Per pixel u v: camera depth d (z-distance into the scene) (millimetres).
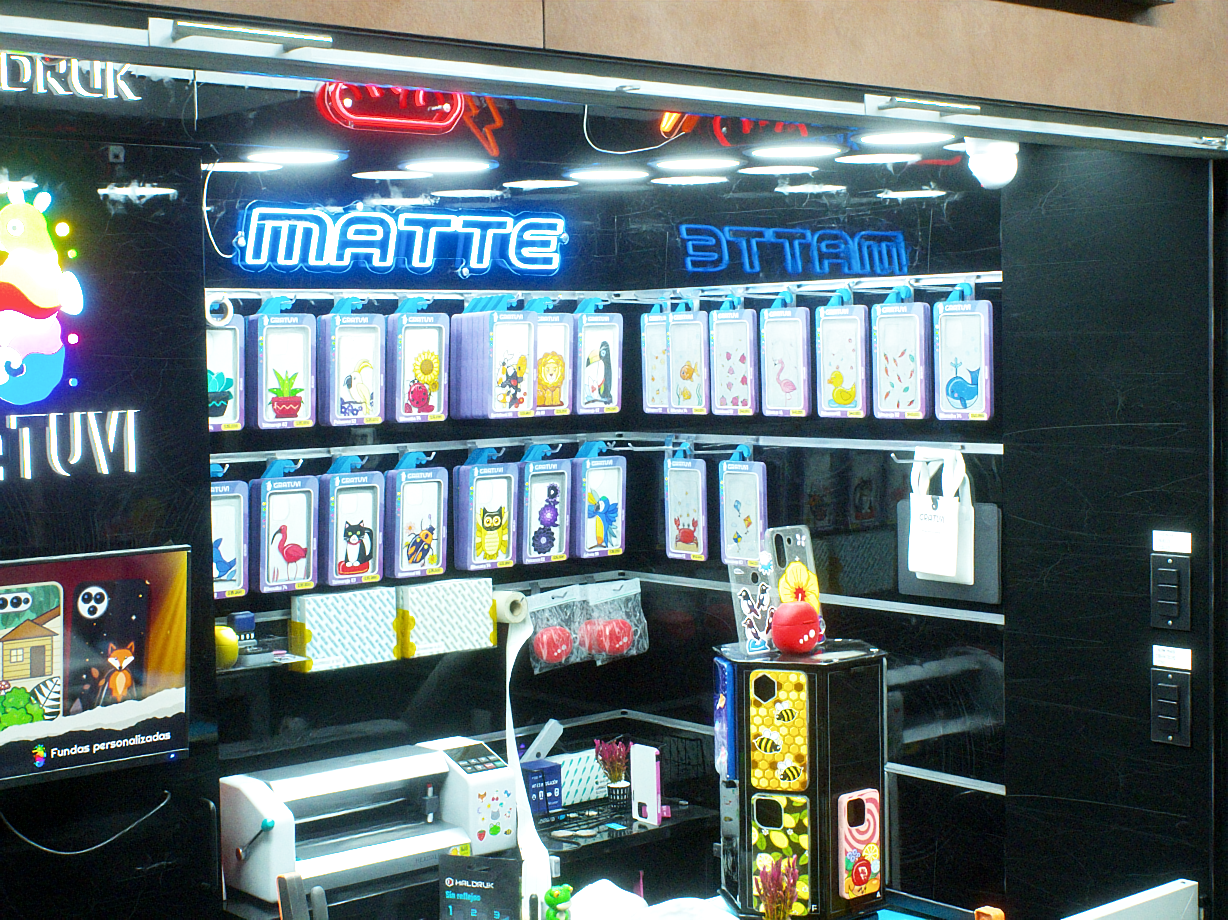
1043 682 3155
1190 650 2940
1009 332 3173
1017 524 3179
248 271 3370
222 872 3198
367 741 3562
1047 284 3110
